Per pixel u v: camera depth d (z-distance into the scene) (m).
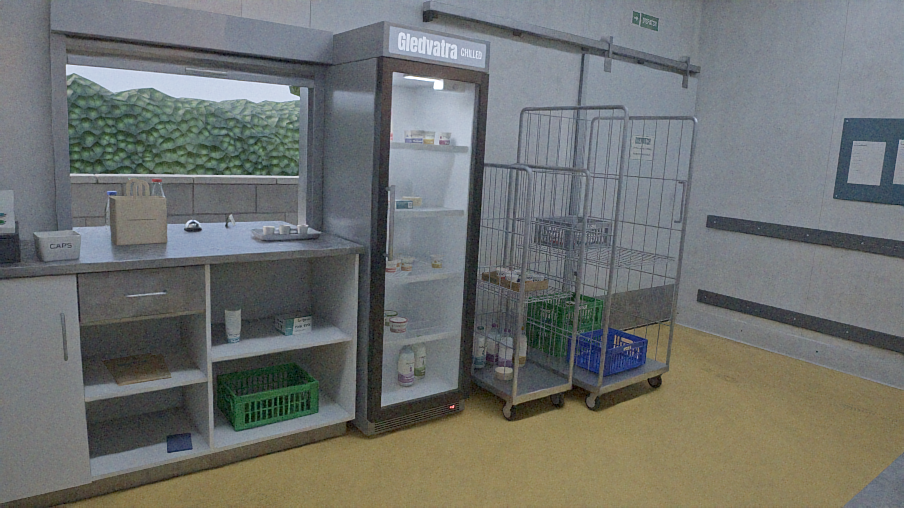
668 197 4.985
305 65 2.939
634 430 3.145
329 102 2.973
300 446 2.790
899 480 1.022
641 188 4.737
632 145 4.576
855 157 4.066
